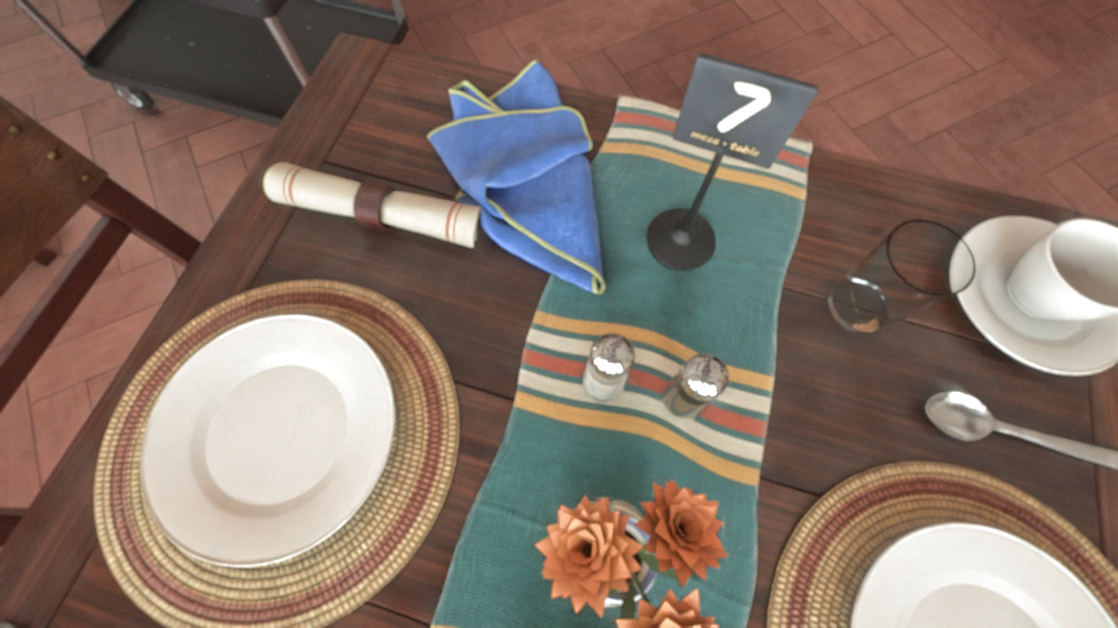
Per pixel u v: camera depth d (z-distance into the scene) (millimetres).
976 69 1600
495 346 461
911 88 1569
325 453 414
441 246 499
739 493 415
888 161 1466
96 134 1477
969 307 463
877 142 1491
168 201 1395
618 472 421
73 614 381
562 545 215
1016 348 450
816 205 520
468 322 469
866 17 1682
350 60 588
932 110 1537
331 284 478
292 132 549
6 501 1108
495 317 471
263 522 390
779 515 410
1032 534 403
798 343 465
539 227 484
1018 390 450
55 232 602
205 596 382
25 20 1643
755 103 329
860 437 434
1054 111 1540
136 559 391
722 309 475
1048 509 410
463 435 432
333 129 551
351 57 589
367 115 558
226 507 396
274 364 441
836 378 453
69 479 416
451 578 390
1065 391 450
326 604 381
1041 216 518
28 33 1622
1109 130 1515
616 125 552
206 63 1381
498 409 440
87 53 1361
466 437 431
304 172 483
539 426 433
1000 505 411
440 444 424
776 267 492
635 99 565
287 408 428
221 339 438
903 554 381
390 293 480
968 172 1454
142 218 689
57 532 401
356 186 481
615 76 1577
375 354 434
